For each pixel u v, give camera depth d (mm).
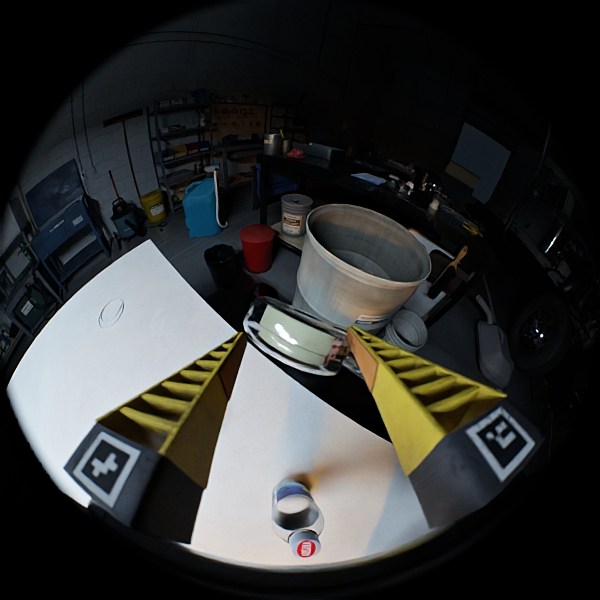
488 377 1028
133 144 1349
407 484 232
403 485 232
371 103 5031
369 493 228
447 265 859
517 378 1142
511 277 3019
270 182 1582
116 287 473
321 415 348
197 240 1951
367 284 579
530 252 1406
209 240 1968
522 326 1178
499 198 2373
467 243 724
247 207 2593
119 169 1416
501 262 3473
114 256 1644
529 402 876
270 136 1057
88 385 253
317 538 78
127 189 1721
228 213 2425
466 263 2631
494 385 1039
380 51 2513
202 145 2189
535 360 756
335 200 3200
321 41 1577
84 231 1393
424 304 1243
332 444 307
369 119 5839
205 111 1821
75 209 888
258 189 1522
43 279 707
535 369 726
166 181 1923
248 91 2036
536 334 847
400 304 668
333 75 2810
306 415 345
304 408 355
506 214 2027
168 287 509
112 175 1374
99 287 456
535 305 1010
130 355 350
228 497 204
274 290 1601
